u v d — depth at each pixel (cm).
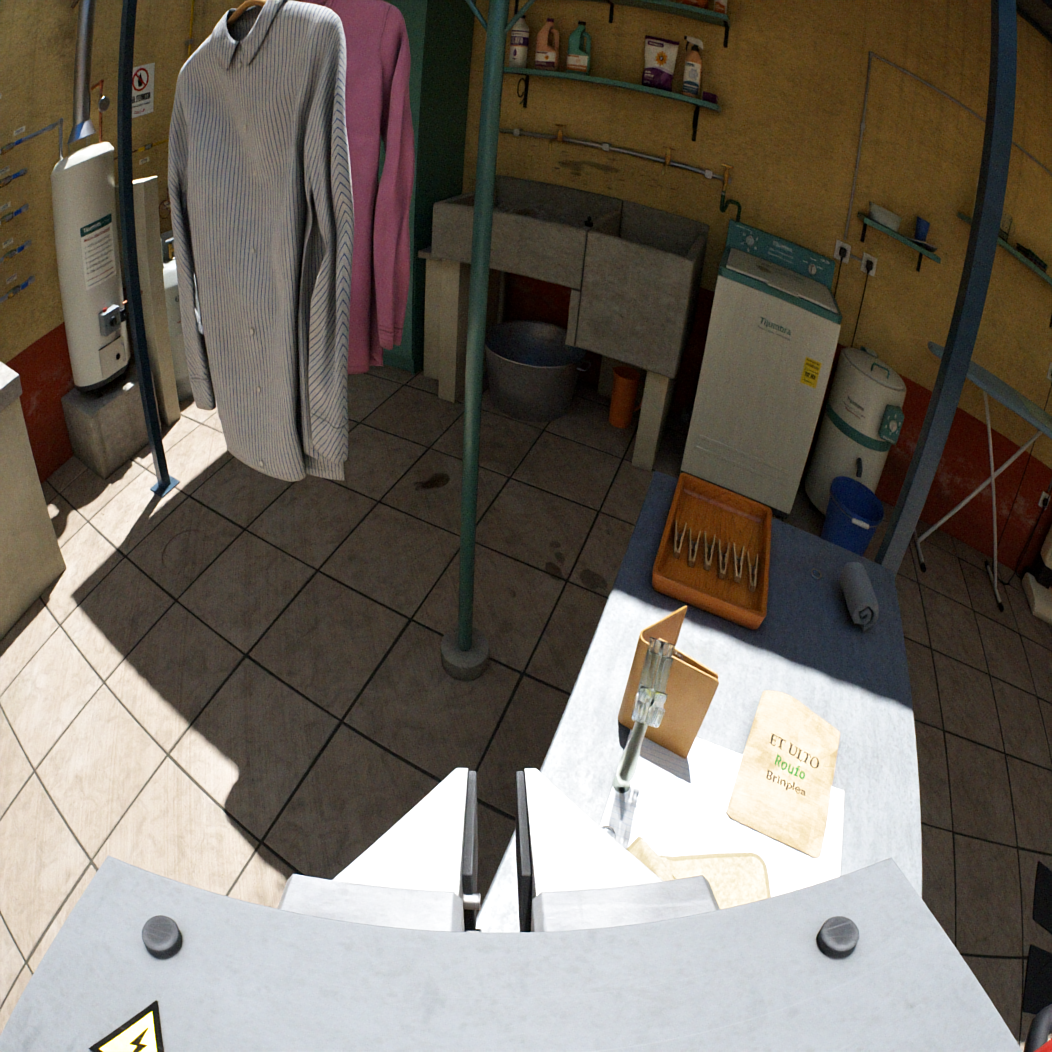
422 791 143.9
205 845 119.6
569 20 229.7
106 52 160.5
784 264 235.1
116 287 200.5
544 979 5.7
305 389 90.0
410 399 289.7
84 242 172.6
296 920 6.1
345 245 75.0
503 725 161.8
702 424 243.0
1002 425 219.5
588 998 5.4
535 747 157.5
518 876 11.3
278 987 5.1
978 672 186.0
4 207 140.6
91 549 186.6
